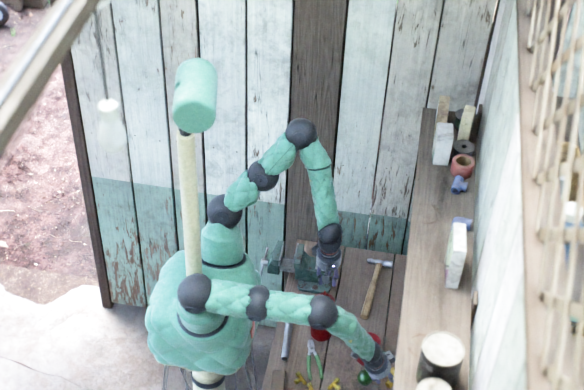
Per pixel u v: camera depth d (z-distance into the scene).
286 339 3.256
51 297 4.524
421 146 2.936
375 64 3.231
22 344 4.297
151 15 3.260
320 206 2.845
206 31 3.265
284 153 2.786
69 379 4.157
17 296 4.523
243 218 3.881
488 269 2.285
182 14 3.234
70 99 3.596
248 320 2.887
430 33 3.106
